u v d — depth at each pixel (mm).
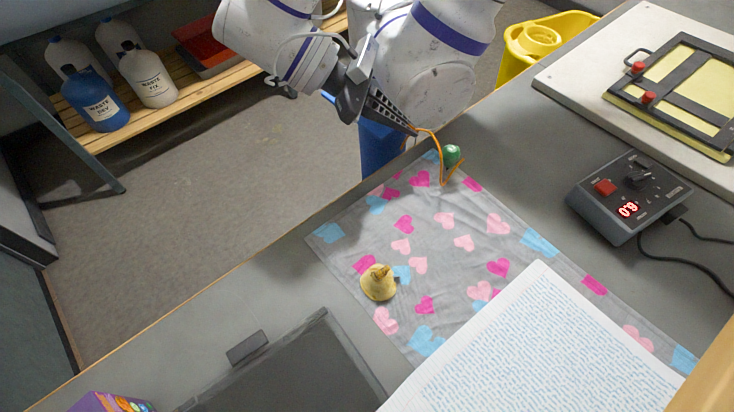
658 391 538
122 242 1710
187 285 1591
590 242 668
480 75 2267
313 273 648
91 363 1434
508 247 665
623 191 655
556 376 551
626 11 1040
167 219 1770
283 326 601
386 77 734
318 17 599
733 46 907
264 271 652
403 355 573
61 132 1502
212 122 2106
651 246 661
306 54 560
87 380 565
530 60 1666
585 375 552
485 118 836
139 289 1587
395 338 586
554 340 579
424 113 737
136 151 2003
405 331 592
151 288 1588
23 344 1240
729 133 727
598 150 780
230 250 1676
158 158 1973
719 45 910
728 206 701
